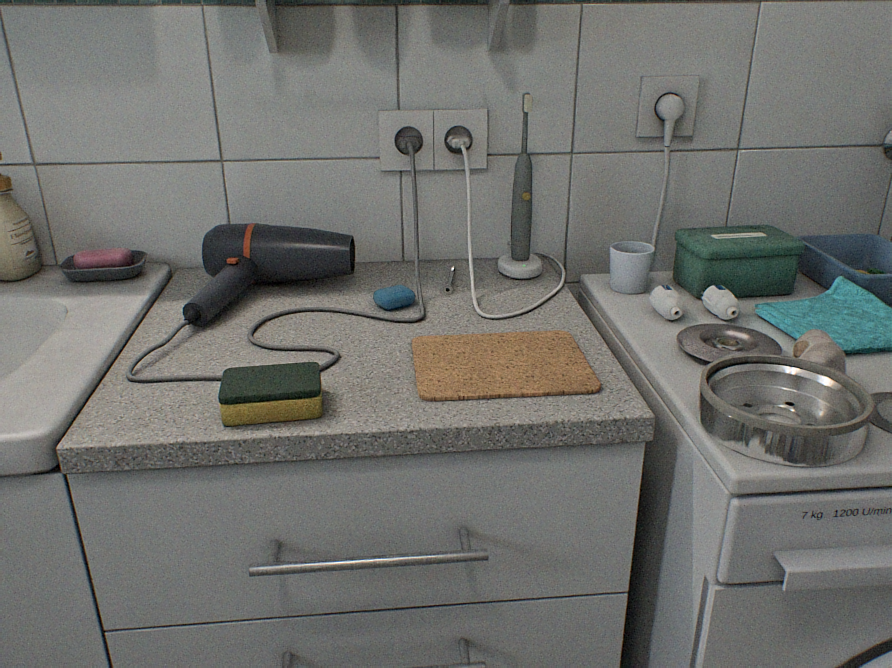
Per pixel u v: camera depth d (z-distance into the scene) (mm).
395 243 1172
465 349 876
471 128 1103
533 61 1084
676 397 803
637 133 1130
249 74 1056
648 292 1081
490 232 1179
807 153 1177
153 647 817
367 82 1075
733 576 715
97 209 1110
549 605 846
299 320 967
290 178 1118
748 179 1184
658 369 861
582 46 1082
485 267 1150
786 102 1142
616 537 817
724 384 790
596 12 1066
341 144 1105
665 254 1222
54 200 1099
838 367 797
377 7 1037
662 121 1125
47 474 722
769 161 1176
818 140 1170
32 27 1009
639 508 925
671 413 813
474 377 813
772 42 1105
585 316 976
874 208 1224
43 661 810
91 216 1113
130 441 709
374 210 1148
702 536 743
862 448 713
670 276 1140
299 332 933
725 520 698
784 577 722
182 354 878
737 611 739
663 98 1103
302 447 724
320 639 835
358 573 804
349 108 1086
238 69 1052
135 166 1090
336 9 1033
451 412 755
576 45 1081
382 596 819
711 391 729
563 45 1079
